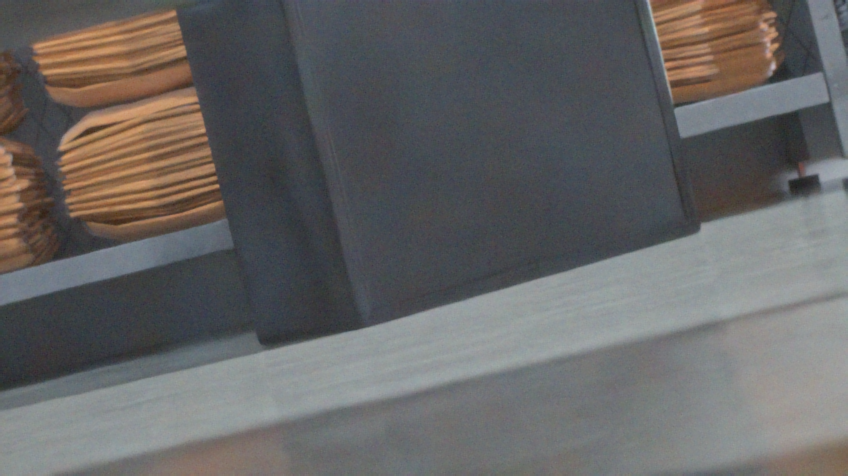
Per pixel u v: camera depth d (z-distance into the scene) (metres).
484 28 1.933
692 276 1.437
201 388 1.537
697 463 0.605
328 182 1.808
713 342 0.945
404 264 1.845
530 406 0.866
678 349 0.953
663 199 2.036
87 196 2.258
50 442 1.358
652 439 0.678
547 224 1.946
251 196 1.896
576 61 1.994
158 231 2.296
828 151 2.665
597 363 0.981
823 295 1.045
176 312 2.705
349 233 1.813
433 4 1.902
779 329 0.931
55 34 0.560
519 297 1.707
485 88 1.924
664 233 2.027
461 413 0.906
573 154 1.976
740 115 2.201
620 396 0.822
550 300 1.562
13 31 0.533
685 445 0.646
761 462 0.578
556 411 0.825
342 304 1.822
